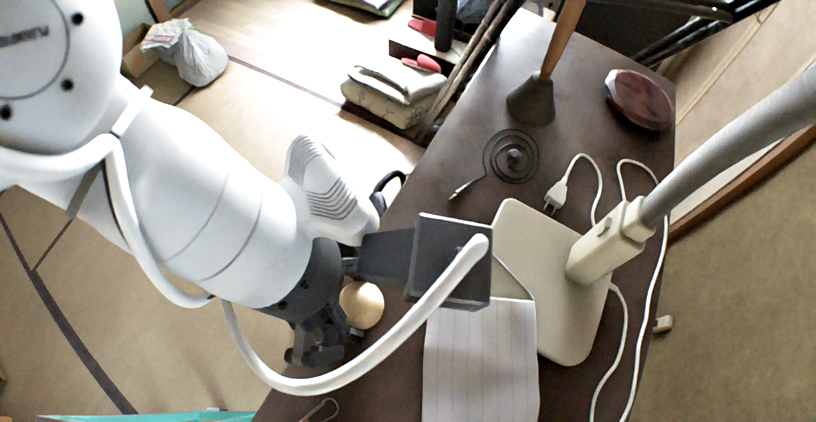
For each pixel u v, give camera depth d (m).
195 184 0.124
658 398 0.856
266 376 0.150
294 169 0.211
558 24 0.381
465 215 0.423
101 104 0.080
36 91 0.057
